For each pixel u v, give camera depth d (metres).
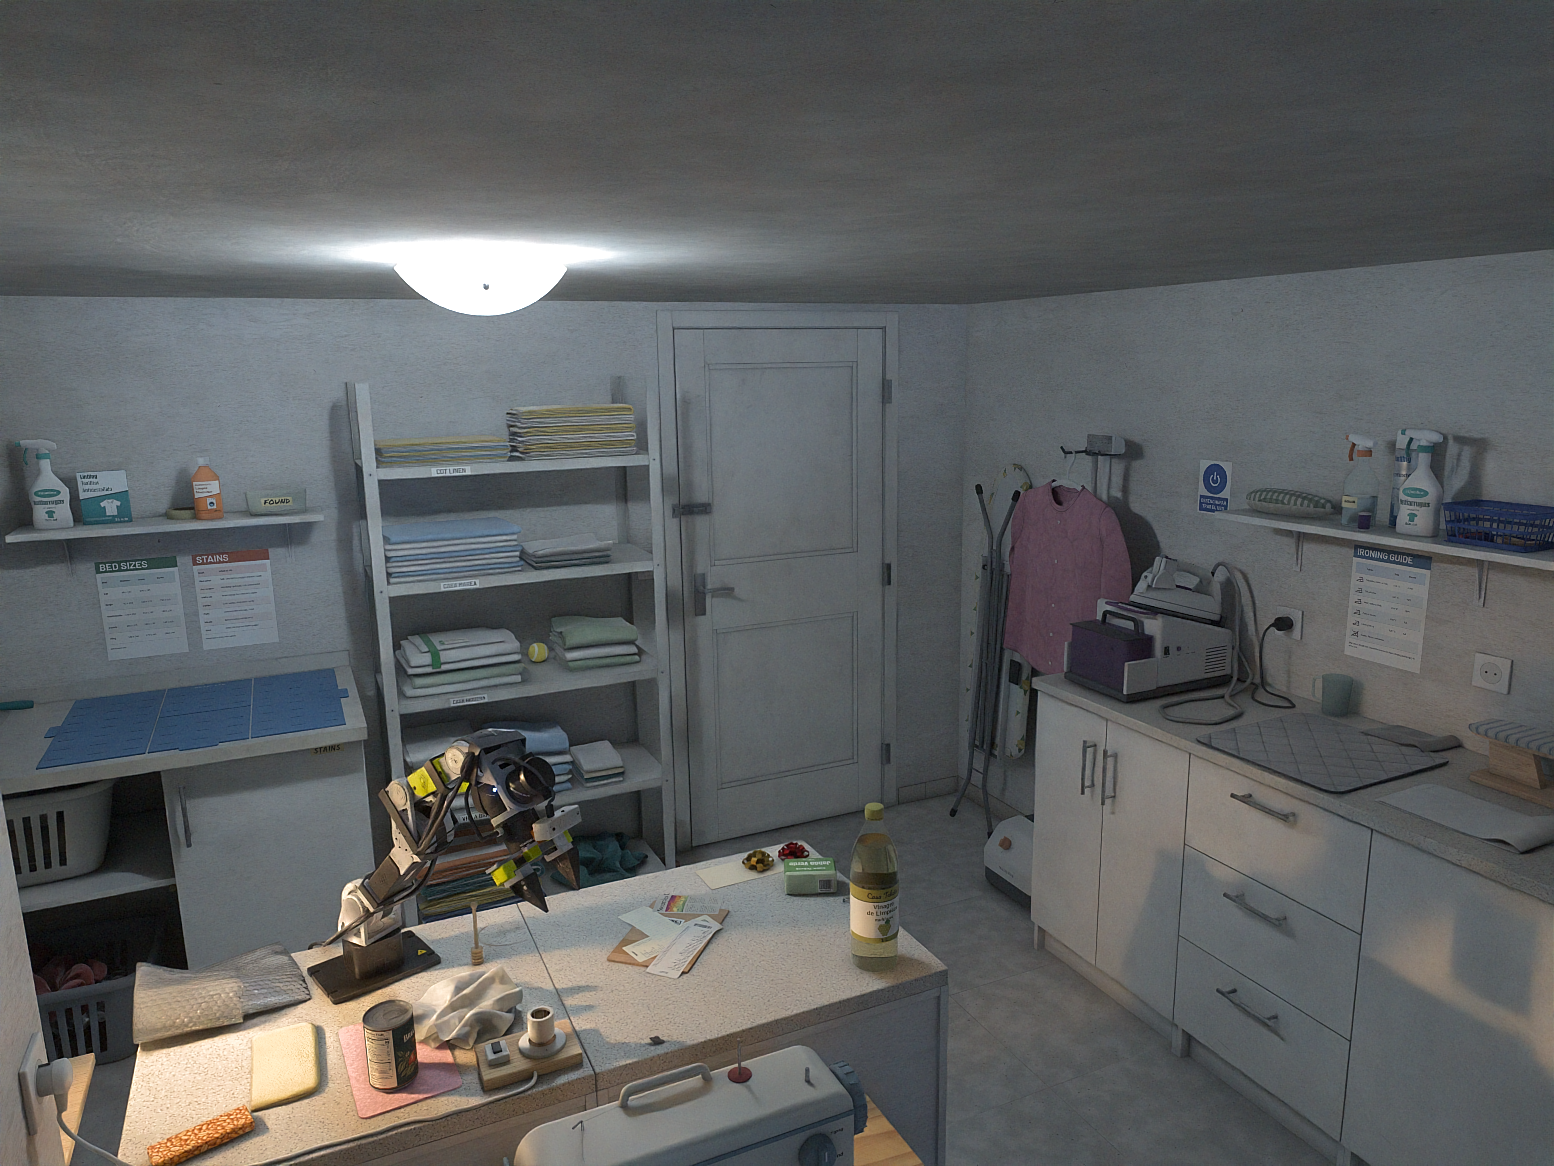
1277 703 2.928
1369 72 0.820
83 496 2.991
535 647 3.571
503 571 3.264
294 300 3.219
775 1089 1.195
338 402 3.320
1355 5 0.661
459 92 0.835
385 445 3.051
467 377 3.470
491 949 1.851
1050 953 3.364
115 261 2.060
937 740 4.543
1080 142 1.069
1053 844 3.225
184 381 3.134
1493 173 1.298
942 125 0.981
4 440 2.974
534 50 0.727
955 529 4.392
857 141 1.046
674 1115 1.156
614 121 0.943
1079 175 1.263
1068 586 3.509
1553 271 2.298
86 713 2.994
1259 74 0.820
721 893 2.033
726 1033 1.609
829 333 3.994
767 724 4.190
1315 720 2.760
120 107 0.864
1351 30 0.712
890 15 0.665
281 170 1.149
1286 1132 2.574
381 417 3.380
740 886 2.059
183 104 0.858
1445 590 2.583
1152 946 2.880
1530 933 1.968
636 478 3.773
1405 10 0.672
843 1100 1.191
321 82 0.799
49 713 3.015
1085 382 3.653
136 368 3.077
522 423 3.222
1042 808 3.256
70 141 0.988
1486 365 2.444
